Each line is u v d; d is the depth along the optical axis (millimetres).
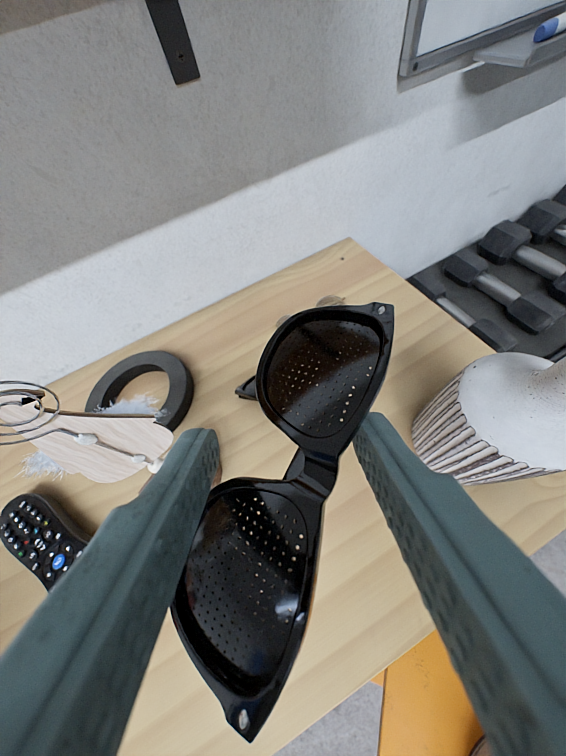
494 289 515
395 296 382
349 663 203
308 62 265
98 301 343
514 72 387
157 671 216
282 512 74
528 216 582
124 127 237
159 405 346
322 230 435
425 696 295
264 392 92
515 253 552
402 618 211
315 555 66
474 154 472
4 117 202
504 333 441
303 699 197
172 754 192
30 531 263
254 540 73
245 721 64
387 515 65
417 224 543
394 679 305
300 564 68
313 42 256
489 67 362
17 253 267
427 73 329
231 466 293
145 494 59
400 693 299
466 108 394
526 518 232
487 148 477
